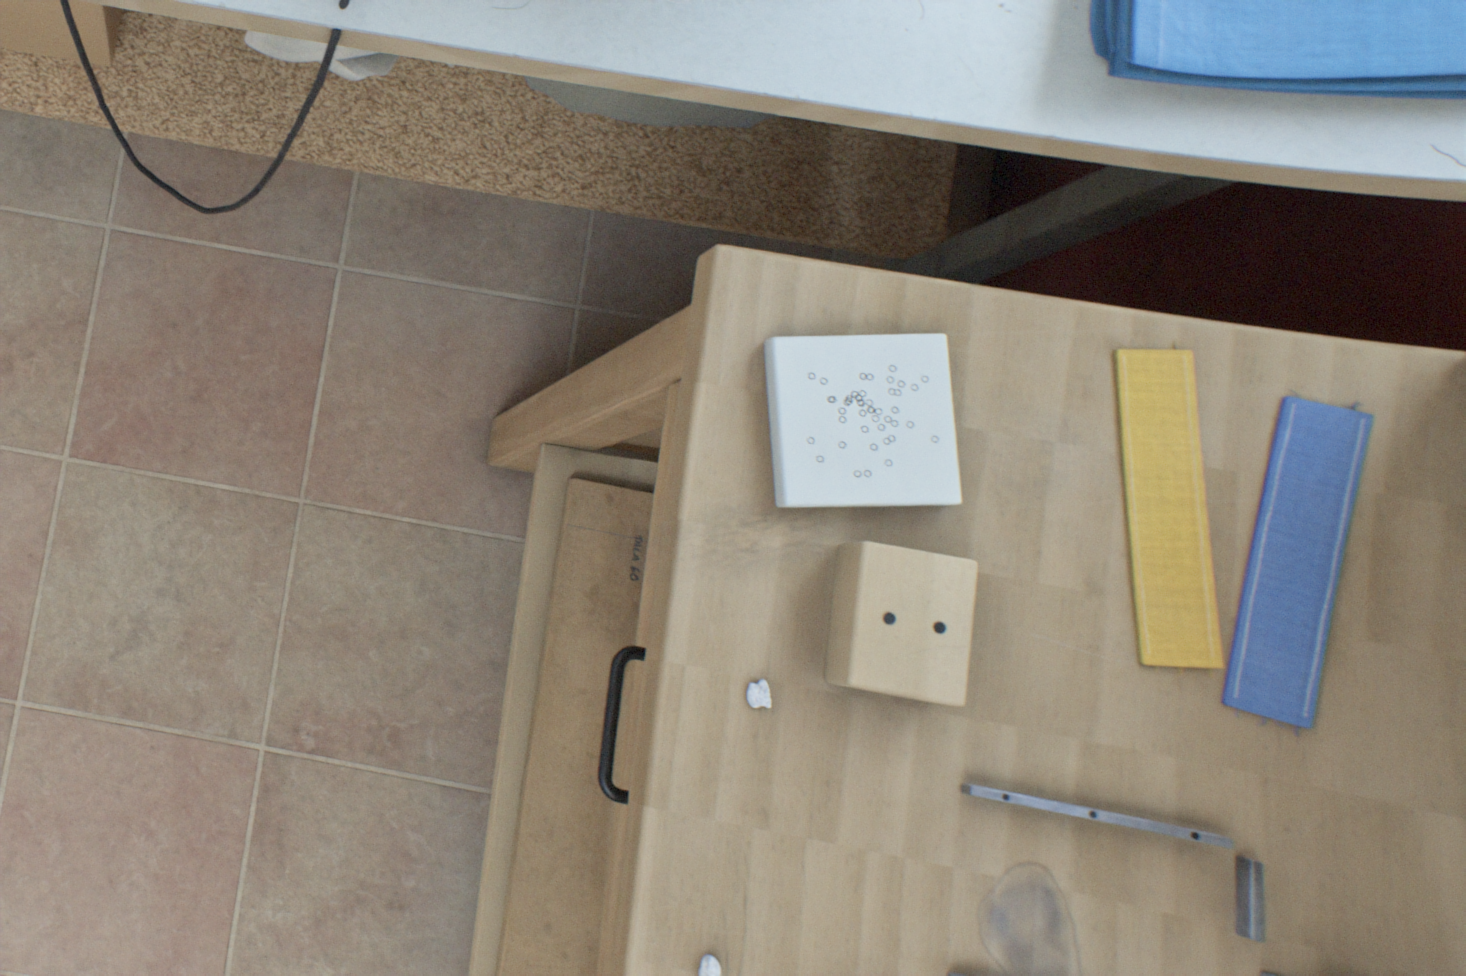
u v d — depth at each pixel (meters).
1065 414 0.929
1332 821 0.898
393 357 1.764
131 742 1.700
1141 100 0.894
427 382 1.760
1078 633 0.911
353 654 1.715
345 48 1.559
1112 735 0.903
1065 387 0.931
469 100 1.613
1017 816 0.896
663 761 0.898
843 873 0.891
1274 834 0.896
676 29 0.899
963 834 0.894
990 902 0.889
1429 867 0.895
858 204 1.599
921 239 1.594
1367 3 0.876
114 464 1.745
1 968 1.666
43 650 1.714
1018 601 0.913
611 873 1.033
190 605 1.722
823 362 0.917
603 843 1.419
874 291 0.939
